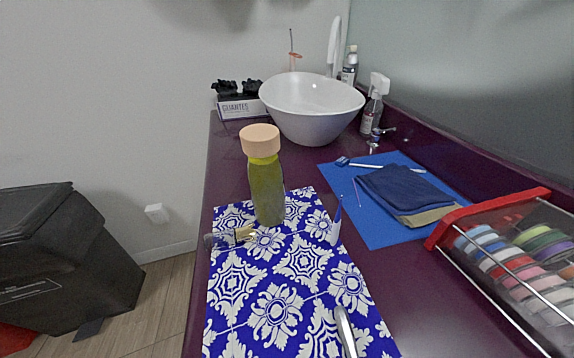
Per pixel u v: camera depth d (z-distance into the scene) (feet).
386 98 2.334
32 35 2.236
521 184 1.303
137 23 2.323
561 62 1.173
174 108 2.864
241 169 1.869
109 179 3.225
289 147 2.176
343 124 1.868
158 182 3.460
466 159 1.550
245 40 2.630
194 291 1.078
